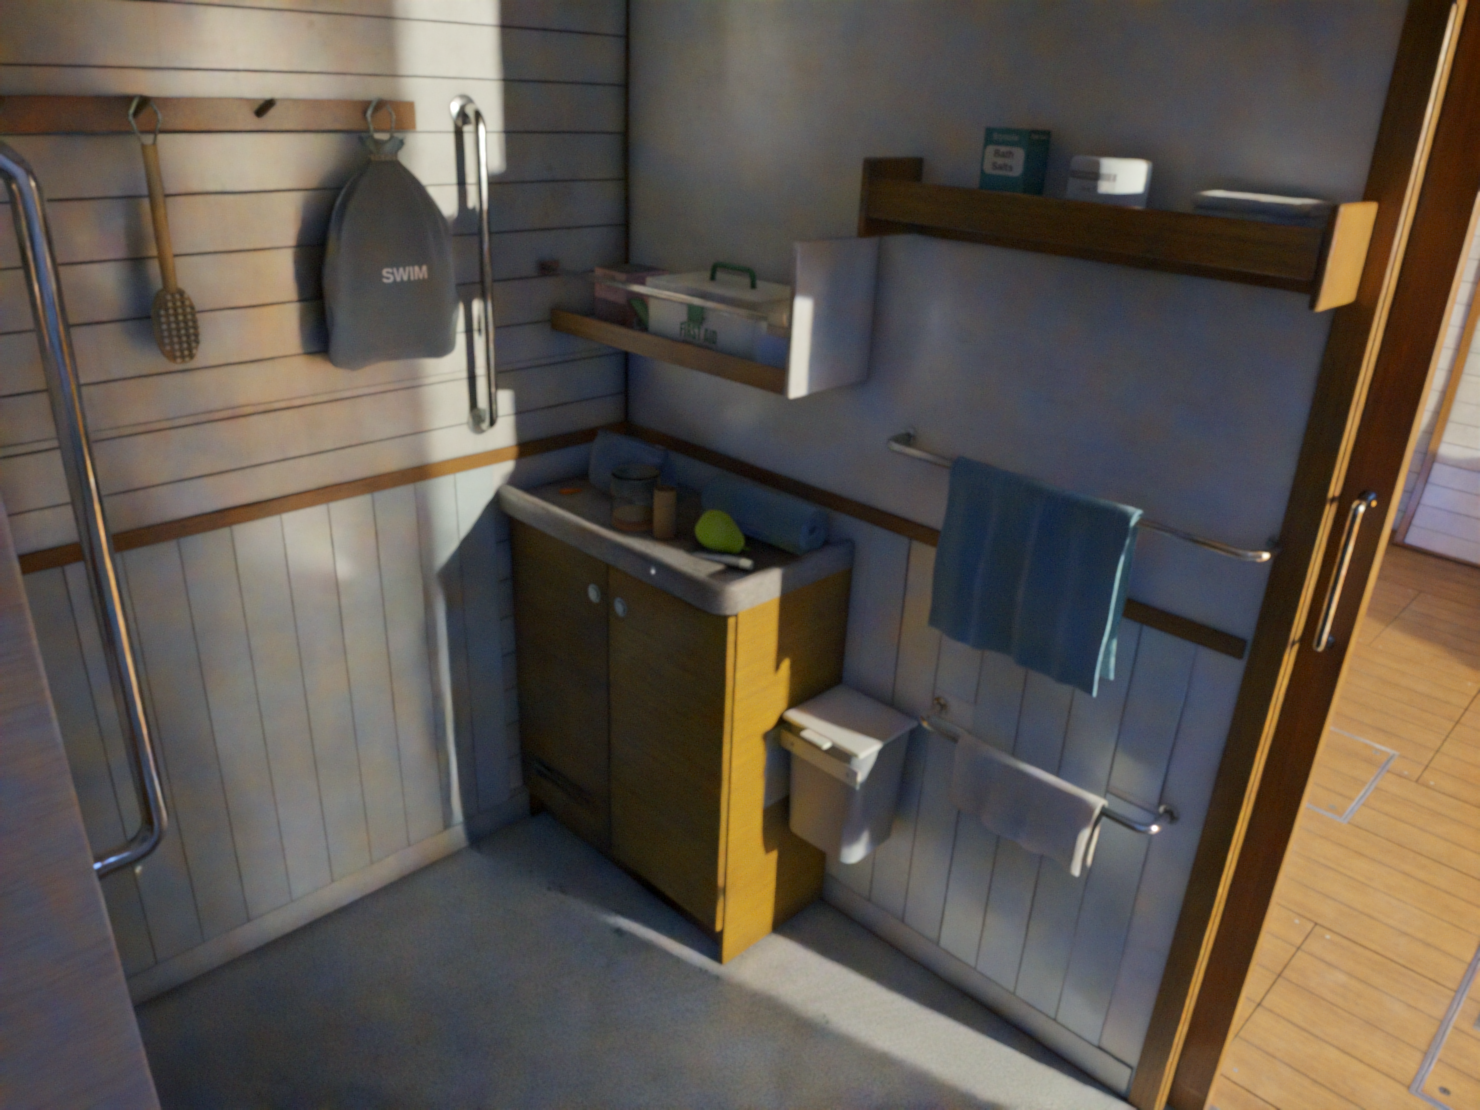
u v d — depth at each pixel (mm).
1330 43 1317
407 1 1846
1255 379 1490
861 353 1936
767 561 2046
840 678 2215
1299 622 1533
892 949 2303
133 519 1790
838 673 2204
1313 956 2331
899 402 1940
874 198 1681
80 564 1747
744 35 1972
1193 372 1550
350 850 2320
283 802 2164
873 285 1901
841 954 2284
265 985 2126
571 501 2295
